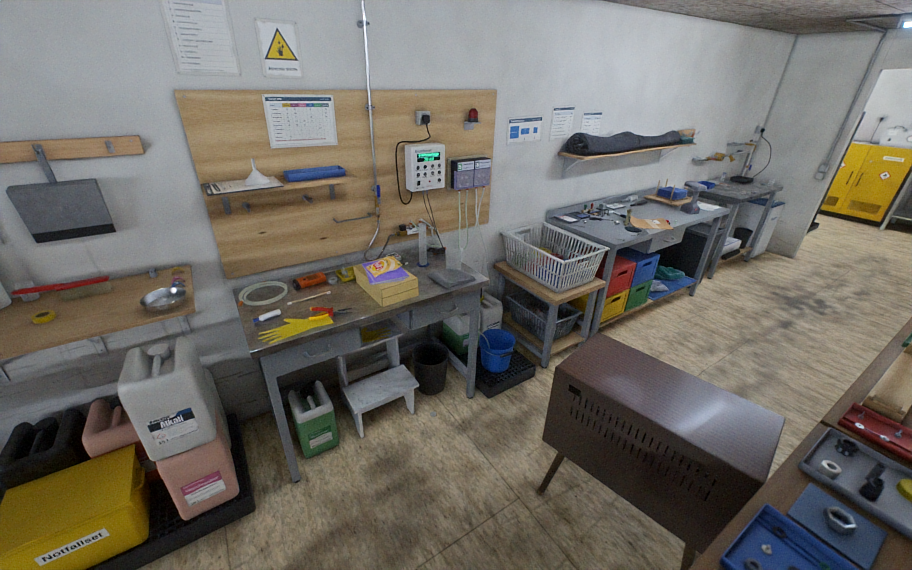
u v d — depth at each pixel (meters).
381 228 2.293
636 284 3.051
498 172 2.633
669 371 1.563
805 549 0.933
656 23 2.894
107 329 1.361
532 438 2.240
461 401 2.486
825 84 4.018
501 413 2.402
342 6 1.756
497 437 2.242
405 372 2.355
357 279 2.034
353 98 1.921
